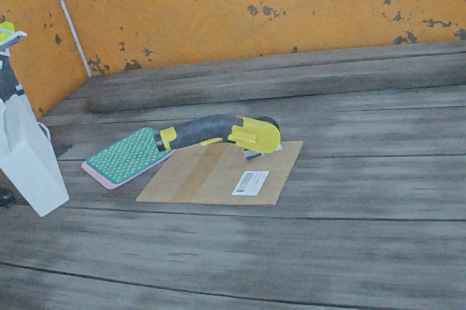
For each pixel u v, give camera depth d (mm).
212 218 926
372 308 664
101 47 1760
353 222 820
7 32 909
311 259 772
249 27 1526
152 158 1165
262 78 1289
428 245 730
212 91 1340
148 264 856
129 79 1552
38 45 1613
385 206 832
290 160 1021
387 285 687
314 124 1128
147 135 1274
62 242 973
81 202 1087
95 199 1083
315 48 1487
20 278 903
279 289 735
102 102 1480
